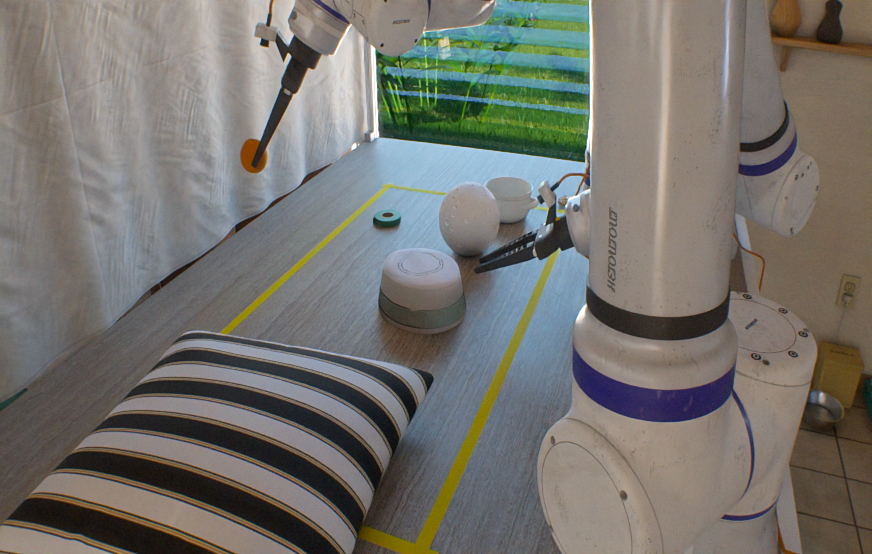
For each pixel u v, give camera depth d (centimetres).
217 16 147.1
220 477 70.7
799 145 210.4
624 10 44.1
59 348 114.6
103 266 121.0
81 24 108.6
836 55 195.1
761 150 116.7
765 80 108.1
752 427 58.9
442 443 95.8
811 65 199.7
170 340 119.9
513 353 115.4
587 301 55.9
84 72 110.8
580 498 57.1
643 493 51.1
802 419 216.2
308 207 175.4
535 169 198.9
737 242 145.8
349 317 126.6
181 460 72.5
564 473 58.6
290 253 151.3
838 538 170.6
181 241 144.9
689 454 51.6
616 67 46.0
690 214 46.4
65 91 107.1
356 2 85.0
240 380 85.0
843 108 199.8
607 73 47.0
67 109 108.1
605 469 53.1
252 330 122.9
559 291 134.1
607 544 54.8
